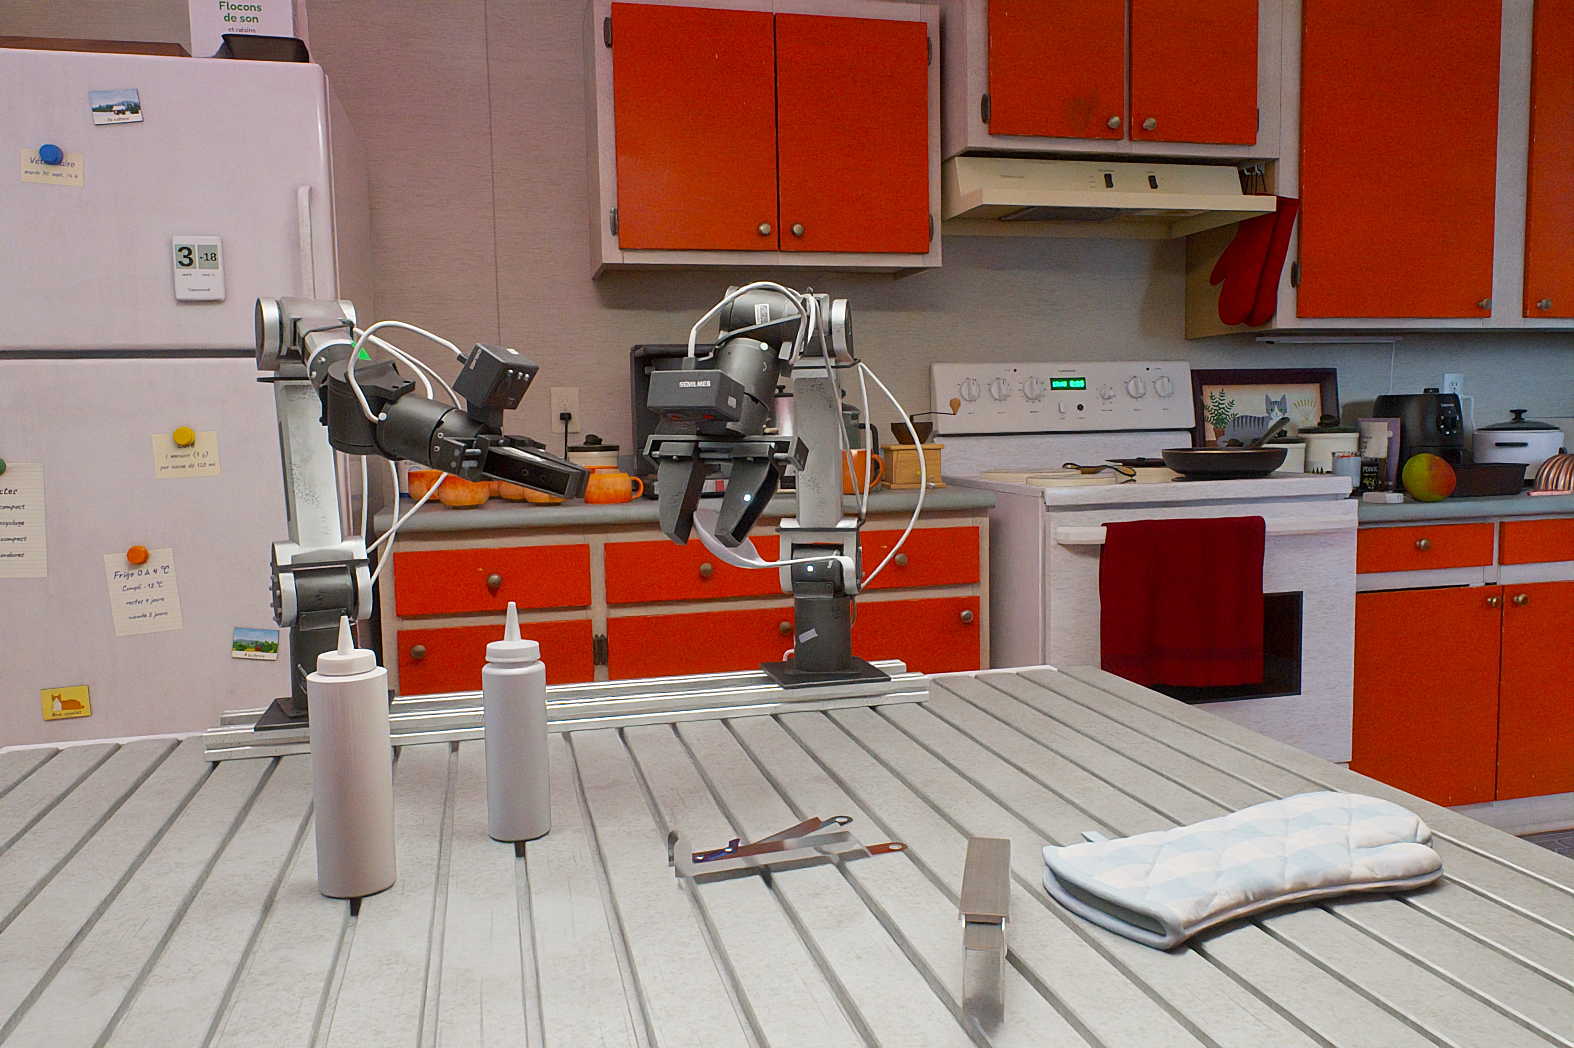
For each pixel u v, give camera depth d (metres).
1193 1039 0.643
